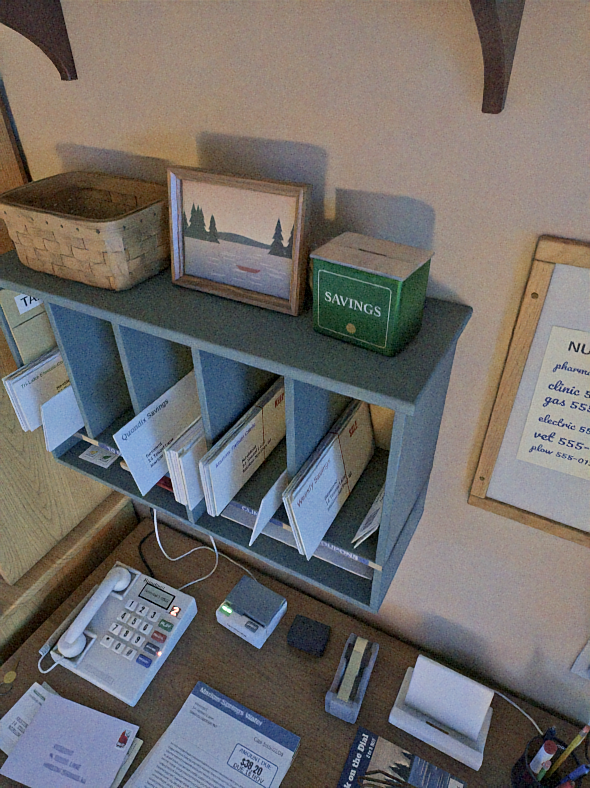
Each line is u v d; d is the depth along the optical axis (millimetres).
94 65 698
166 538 1276
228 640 1075
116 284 660
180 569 1207
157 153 726
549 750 792
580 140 487
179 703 982
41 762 900
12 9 622
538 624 869
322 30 542
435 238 603
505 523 784
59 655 1021
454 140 538
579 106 473
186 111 669
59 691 1002
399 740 929
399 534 690
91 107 738
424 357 541
